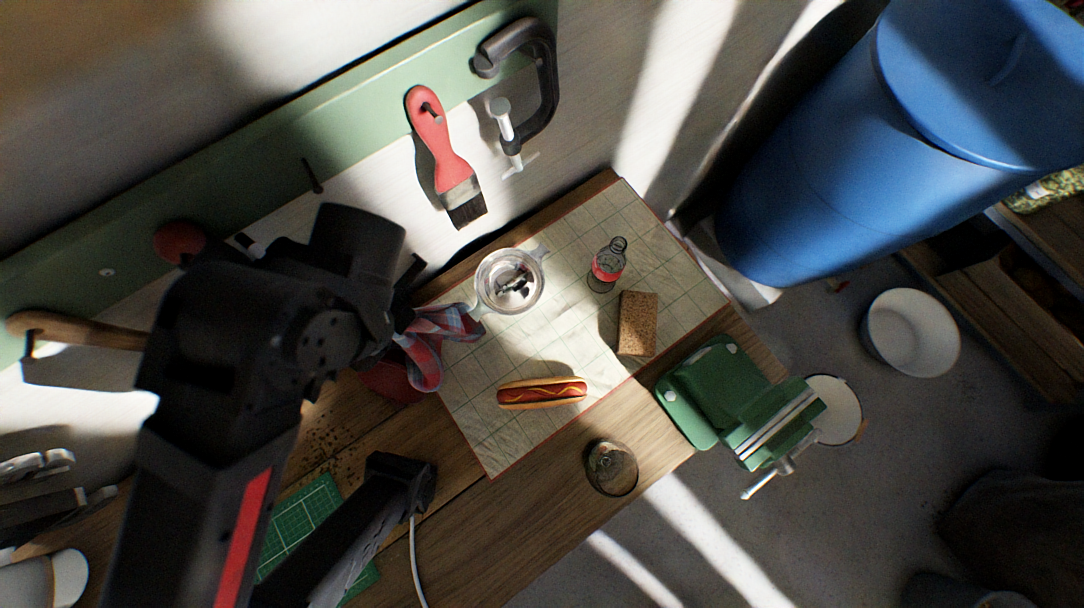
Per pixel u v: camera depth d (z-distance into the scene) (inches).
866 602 50.48
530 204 28.66
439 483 24.11
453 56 12.72
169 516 7.17
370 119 12.80
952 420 56.50
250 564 8.39
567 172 27.97
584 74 19.87
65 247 10.29
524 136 17.52
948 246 59.75
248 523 8.09
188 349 7.40
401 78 12.24
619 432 24.79
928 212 32.02
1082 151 26.16
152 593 7.05
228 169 11.26
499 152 21.03
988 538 46.80
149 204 10.70
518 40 12.78
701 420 24.39
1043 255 45.30
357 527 15.13
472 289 27.44
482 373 25.85
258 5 9.67
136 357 17.16
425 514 23.62
